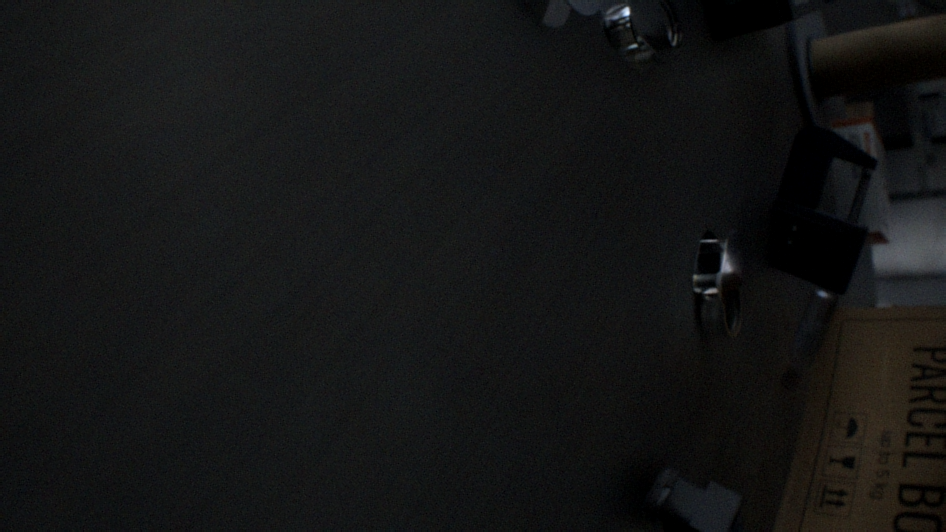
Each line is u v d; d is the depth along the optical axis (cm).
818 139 30.7
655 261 22.1
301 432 11.1
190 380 9.5
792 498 34.9
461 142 14.8
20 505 7.2
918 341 37.8
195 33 9.8
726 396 27.3
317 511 11.1
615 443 19.4
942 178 191.9
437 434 13.6
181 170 9.6
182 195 9.6
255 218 10.7
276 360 10.8
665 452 22.2
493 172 15.6
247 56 10.6
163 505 8.9
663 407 22.2
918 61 38.1
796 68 42.0
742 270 25.5
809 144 31.2
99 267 8.5
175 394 9.3
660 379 22.0
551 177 17.5
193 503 9.3
